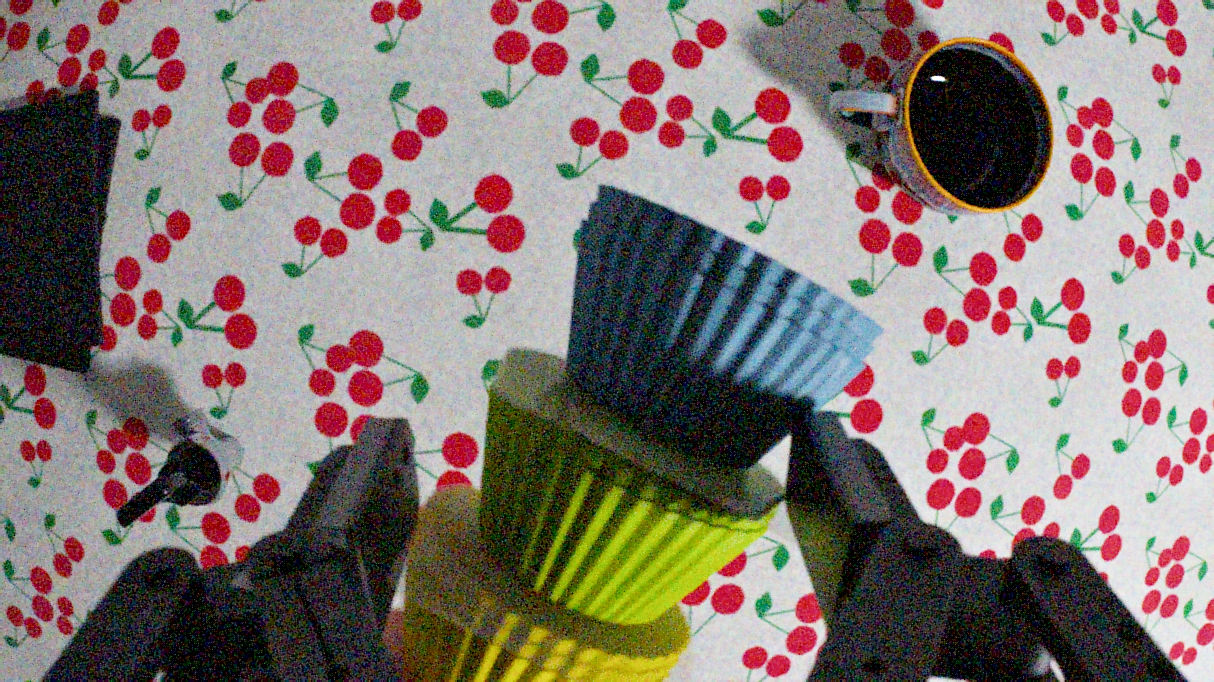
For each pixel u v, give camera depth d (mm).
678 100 467
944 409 493
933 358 489
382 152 462
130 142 452
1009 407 495
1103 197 485
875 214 479
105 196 450
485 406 479
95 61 445
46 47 441
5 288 445
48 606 479
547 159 467
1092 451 502
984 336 490
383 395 476
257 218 462
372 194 464
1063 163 481
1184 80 479
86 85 446
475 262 471
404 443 137
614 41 462
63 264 445
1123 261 490
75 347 451
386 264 469
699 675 503
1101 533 509
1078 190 483
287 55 453
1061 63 474
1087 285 490
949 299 486
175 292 464
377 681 72
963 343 489
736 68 466
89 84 446
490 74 461
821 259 480
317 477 127
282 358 471
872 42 468
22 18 438
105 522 475
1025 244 485
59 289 447
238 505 478
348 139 460
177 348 467
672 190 472
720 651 502
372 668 74
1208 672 530
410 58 457
